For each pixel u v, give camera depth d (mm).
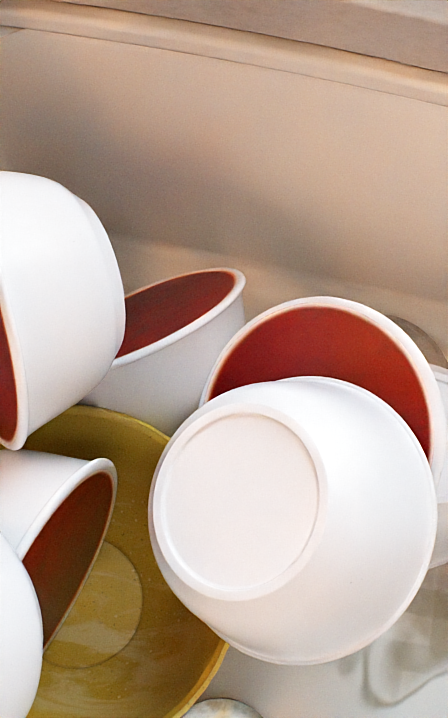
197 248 637
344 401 378
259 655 392
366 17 420
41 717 430
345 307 426
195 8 438
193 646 450
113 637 486
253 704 478
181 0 435
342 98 465
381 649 500
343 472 338
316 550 327
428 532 370
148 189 582
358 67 442
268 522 343
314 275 635
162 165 555
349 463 341
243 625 343
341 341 425
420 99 450
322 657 376
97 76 489
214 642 416
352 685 487
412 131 476
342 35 435
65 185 597
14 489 385
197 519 360
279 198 561
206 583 346
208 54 453
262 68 460
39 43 470
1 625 280
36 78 497
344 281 634
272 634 345
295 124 493
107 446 487
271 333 449
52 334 351
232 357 461
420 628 507
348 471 339
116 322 387
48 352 352
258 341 453
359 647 370
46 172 580
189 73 472
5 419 388
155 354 446
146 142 536
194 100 492
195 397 472
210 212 592
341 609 341
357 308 422
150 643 474
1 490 384
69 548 430
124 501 507
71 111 522
